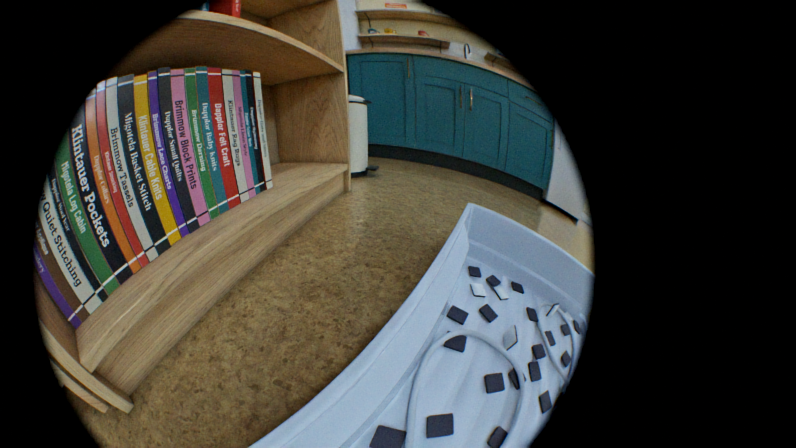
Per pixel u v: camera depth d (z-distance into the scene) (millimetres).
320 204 553
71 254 111
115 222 165
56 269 90
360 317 263
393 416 153
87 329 123
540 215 577
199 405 167
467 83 692
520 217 528
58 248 91
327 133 592
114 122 112
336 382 100
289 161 718
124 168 153
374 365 112
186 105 195
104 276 161
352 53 908
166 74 137
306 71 421
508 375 142
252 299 302
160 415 146
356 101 645
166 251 244
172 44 111
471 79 652
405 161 1301
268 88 540
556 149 479
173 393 174
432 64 732
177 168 226
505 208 595
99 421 98
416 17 640
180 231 264
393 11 649
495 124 761
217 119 253
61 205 84
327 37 362
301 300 296
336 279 327
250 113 309
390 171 973
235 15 133
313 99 533
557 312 179
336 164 620
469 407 134
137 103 129
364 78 1035
